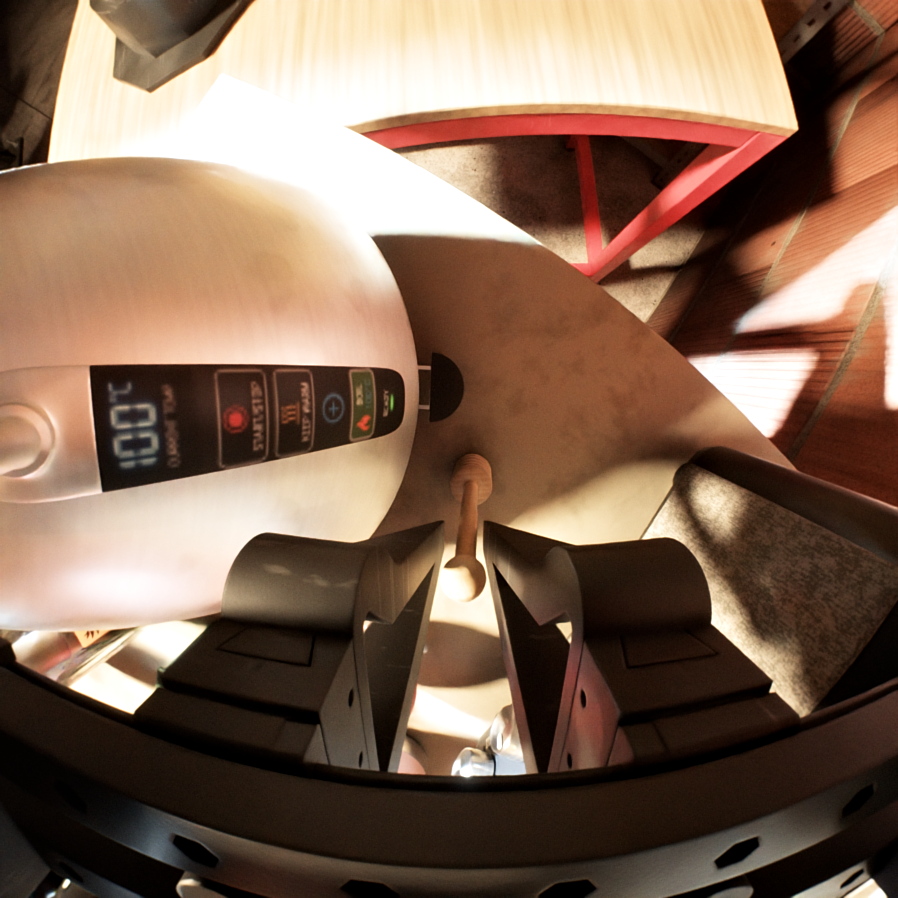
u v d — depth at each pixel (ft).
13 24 2.875
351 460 0.396
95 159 0.217
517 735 0.475
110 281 0.182
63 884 0.448
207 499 0.252
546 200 3.162
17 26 2.888
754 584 0.297
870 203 1.023
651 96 0.779
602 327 0.578
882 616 0.167
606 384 0.593
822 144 1.570
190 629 0.754
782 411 1.121
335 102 0.843
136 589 0.228
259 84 0.840
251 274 0.277
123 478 0.191
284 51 0.817
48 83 3.123
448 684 0.713
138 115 0.869
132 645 0.796
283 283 0.305
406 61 0.811
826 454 0.850
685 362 0.576
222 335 0.249
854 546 0.214
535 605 0.192
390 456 0.472
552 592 0.167
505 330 0.591
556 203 3.160
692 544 0.417
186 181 0.258
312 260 0.345
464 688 0.713
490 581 0.329
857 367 0.860
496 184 3.170
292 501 0.334
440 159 3.161
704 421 0.589
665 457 0.604
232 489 0.270
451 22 0.779
